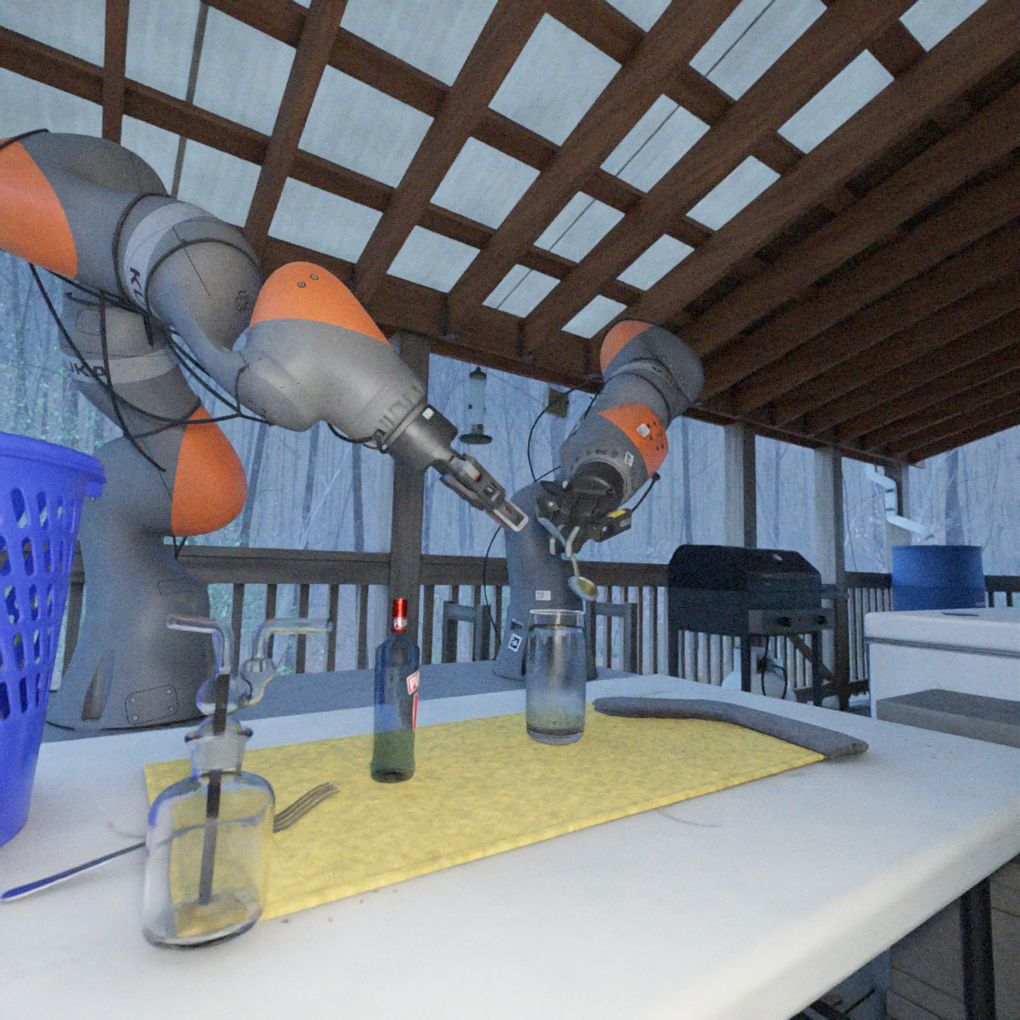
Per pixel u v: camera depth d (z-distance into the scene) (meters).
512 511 0.672
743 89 1.886
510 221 2.159
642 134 1.994
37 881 0.338
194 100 1.699
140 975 0.271
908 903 0.379
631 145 2.030
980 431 4.644
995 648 1.154
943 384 3.816
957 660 1.201
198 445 0.894
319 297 0.598
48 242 0.644
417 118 1.842
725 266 2.344
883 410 4.102
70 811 0.444
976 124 2.026
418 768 0.546
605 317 2.942
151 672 0.862
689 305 2.927
